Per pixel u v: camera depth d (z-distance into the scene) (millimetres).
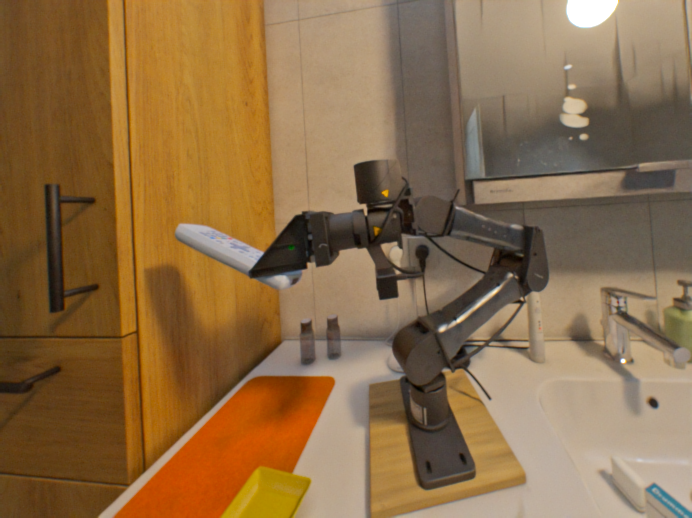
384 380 495
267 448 363
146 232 374
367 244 340
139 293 360
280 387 490
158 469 343
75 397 346
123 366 337
